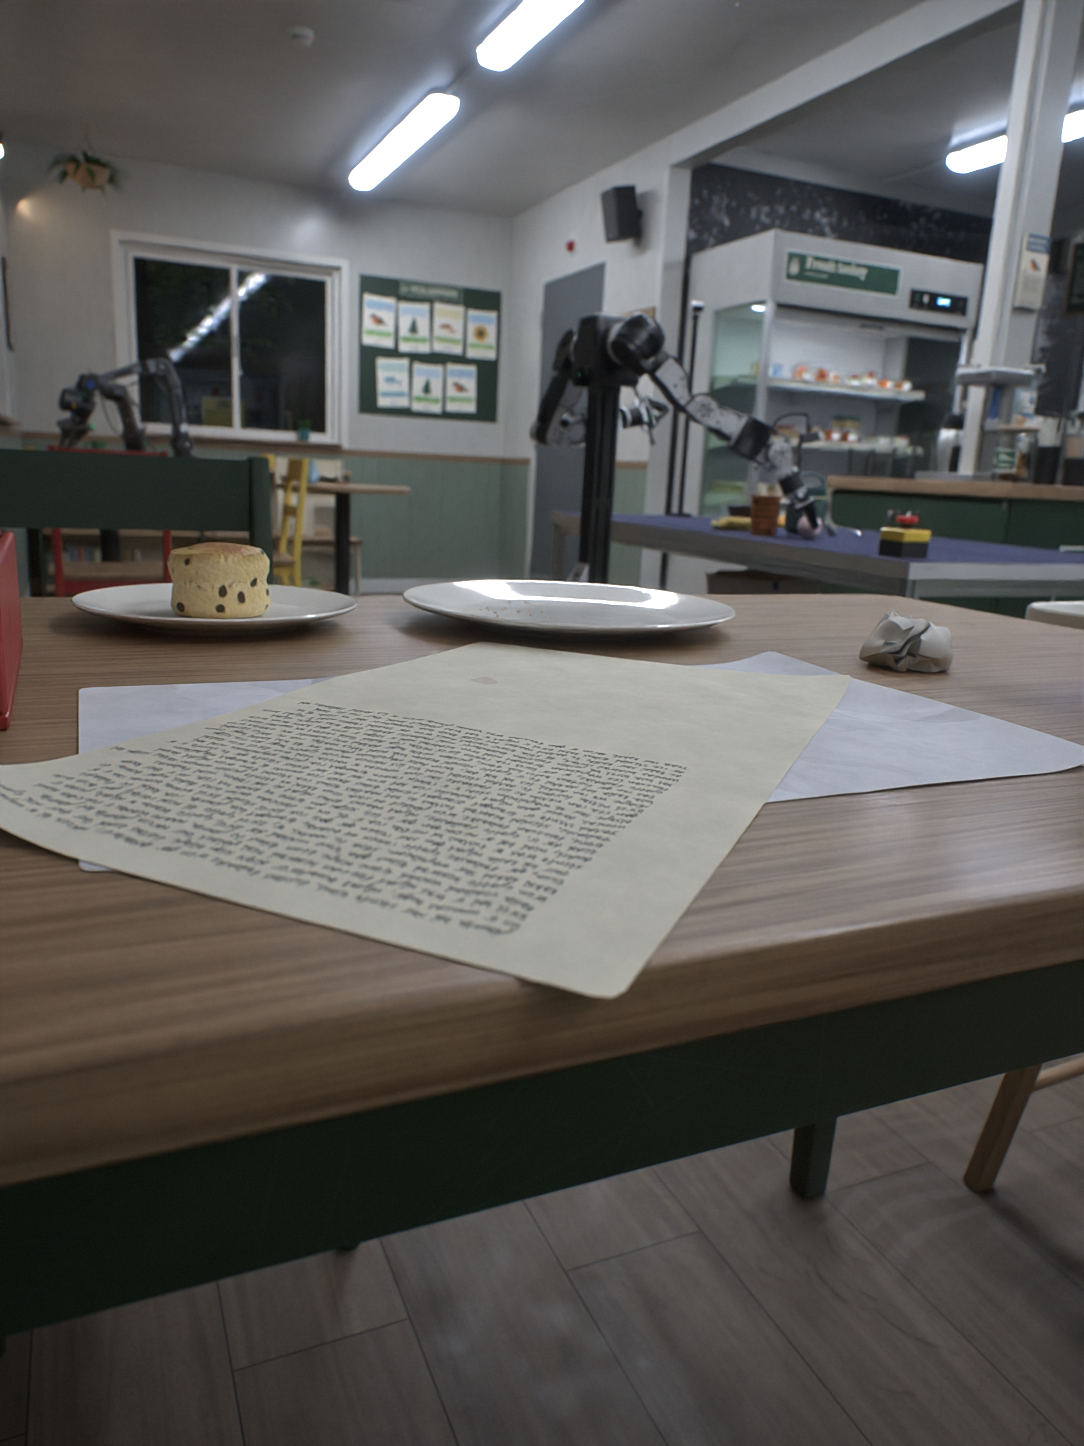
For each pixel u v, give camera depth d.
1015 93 3.103
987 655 0.779
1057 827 0.383
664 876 0.316
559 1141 0.327
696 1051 0.342
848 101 4.377
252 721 0.472
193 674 0.571
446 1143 0.309
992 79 4.067
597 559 2.589
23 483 1.184
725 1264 1.160
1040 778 0.448
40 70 4.493
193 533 6.092
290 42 4.053
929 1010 0.384
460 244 6.626
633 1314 1.084
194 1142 0.222
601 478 2.541
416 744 0.442
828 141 4.900
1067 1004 0.418
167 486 1.256
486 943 0.265
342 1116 0.292
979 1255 1.193
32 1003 0.227
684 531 2.652
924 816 0.388
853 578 2.087
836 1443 0.950
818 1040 0.364
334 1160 0.295
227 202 6.027
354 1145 0.296
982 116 4.473
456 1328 1.055
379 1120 0.298
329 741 0.444
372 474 6.739
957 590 1.992
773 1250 1.185
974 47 3.782
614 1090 0.331
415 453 6.820
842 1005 0.293
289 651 0.653
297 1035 0.226
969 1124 1.439
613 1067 0.329
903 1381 1.020
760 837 0.356
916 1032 0.384
